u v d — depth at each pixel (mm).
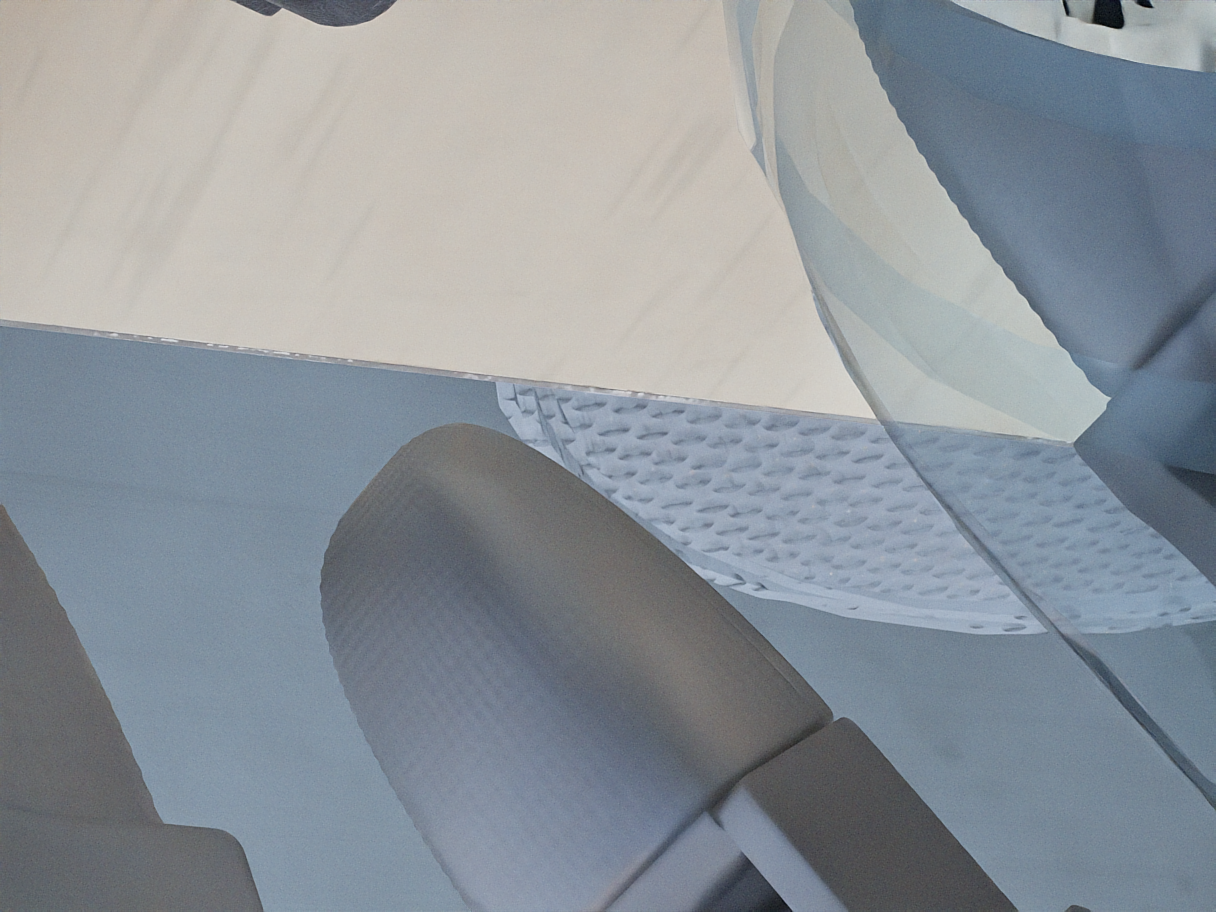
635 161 374
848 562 1147
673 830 215
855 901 212
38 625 145
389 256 383
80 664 146
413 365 402
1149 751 1156
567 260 388
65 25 343
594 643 219
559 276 391
